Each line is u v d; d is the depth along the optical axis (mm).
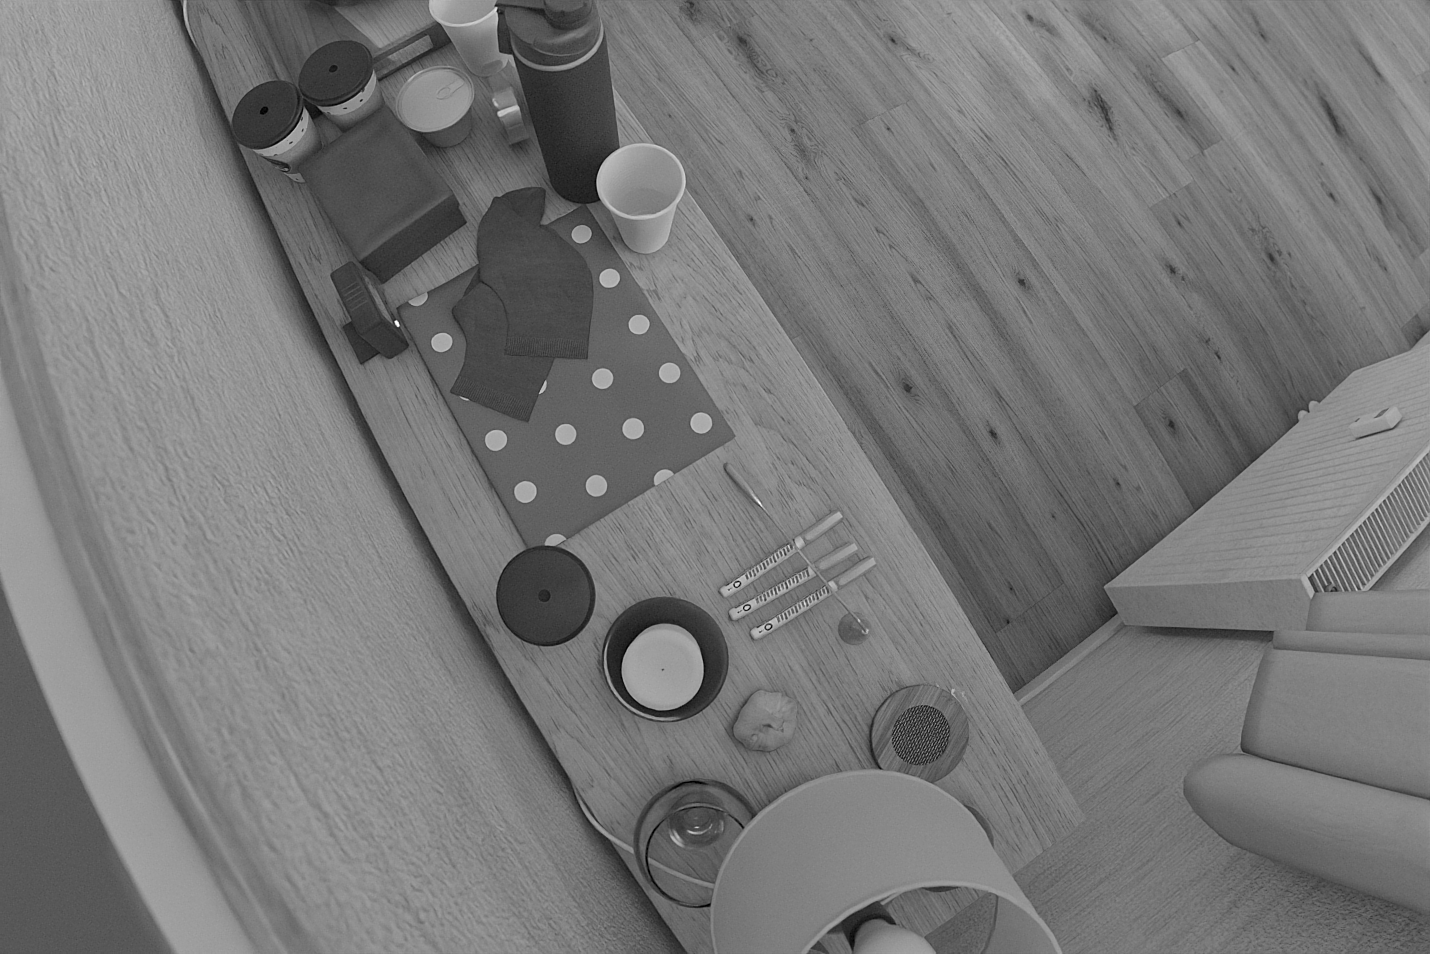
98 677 221
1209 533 1301
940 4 1783
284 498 502
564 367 780
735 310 796
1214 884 664
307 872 291
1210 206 1723
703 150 1690
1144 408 1632
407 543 734
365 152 741
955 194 1695
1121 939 682
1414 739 453
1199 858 718
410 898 355
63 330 322
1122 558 1579
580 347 782
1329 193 1753
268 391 579
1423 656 485
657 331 789
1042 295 1664
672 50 1731
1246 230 1718
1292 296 1696
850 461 775
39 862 157
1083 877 828
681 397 779
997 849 720
